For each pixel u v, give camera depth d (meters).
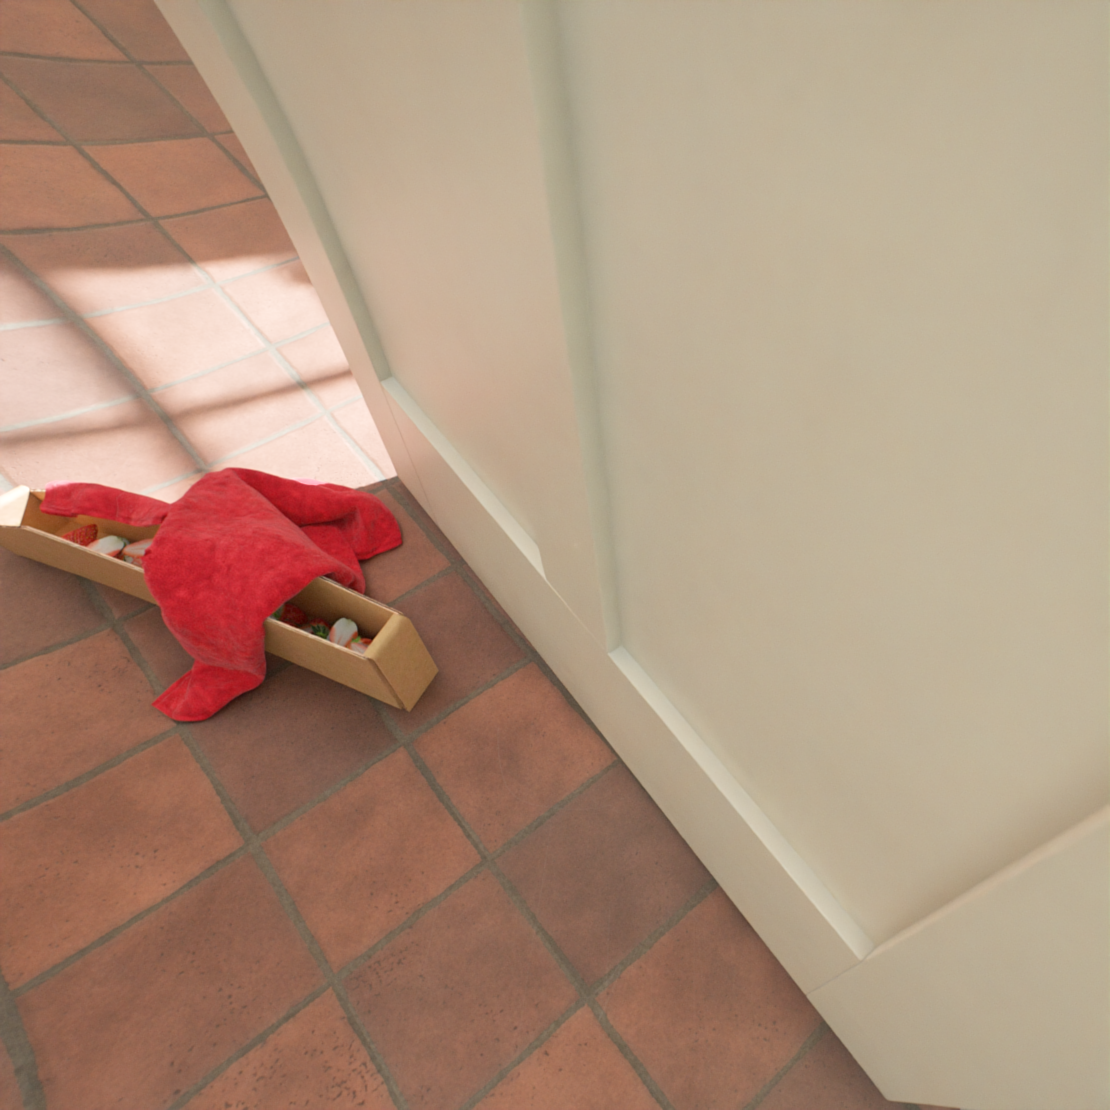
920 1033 0.486
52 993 0.688
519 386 0.434
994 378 0.192
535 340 0.379
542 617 0.738
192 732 0.801
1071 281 0.163
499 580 0.813
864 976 0.518
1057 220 0.158
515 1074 0.665
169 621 0.741
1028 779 0.272
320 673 0.839
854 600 0.299
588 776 0.804
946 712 0.290
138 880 0.728
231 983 0.689
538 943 0.719
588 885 0.749
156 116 1.325
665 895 0.749
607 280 0.319
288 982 0.691
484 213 0.346
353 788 0.782
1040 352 0.178
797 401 0.260
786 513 0.304
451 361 0.563
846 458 0.255
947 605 0.255
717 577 0.392
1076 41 0.142
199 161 1.288
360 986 0.692
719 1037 0.690
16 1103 0.657
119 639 0.850
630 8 0.225
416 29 0.306
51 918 0.714
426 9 0.291
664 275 0.283
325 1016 0.679
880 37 0.169
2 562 0.891
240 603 0.734
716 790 0.567
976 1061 0.431
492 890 0.741
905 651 0.290
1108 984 0.276
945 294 0.190
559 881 0.749
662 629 0.510
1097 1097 0.333
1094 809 0.251
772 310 0.245
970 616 0.249
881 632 0.296
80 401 1.017
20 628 0.851
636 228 0.281
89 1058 0.666
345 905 0.725
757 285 0.245
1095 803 0.249
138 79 1.361
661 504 0.399
